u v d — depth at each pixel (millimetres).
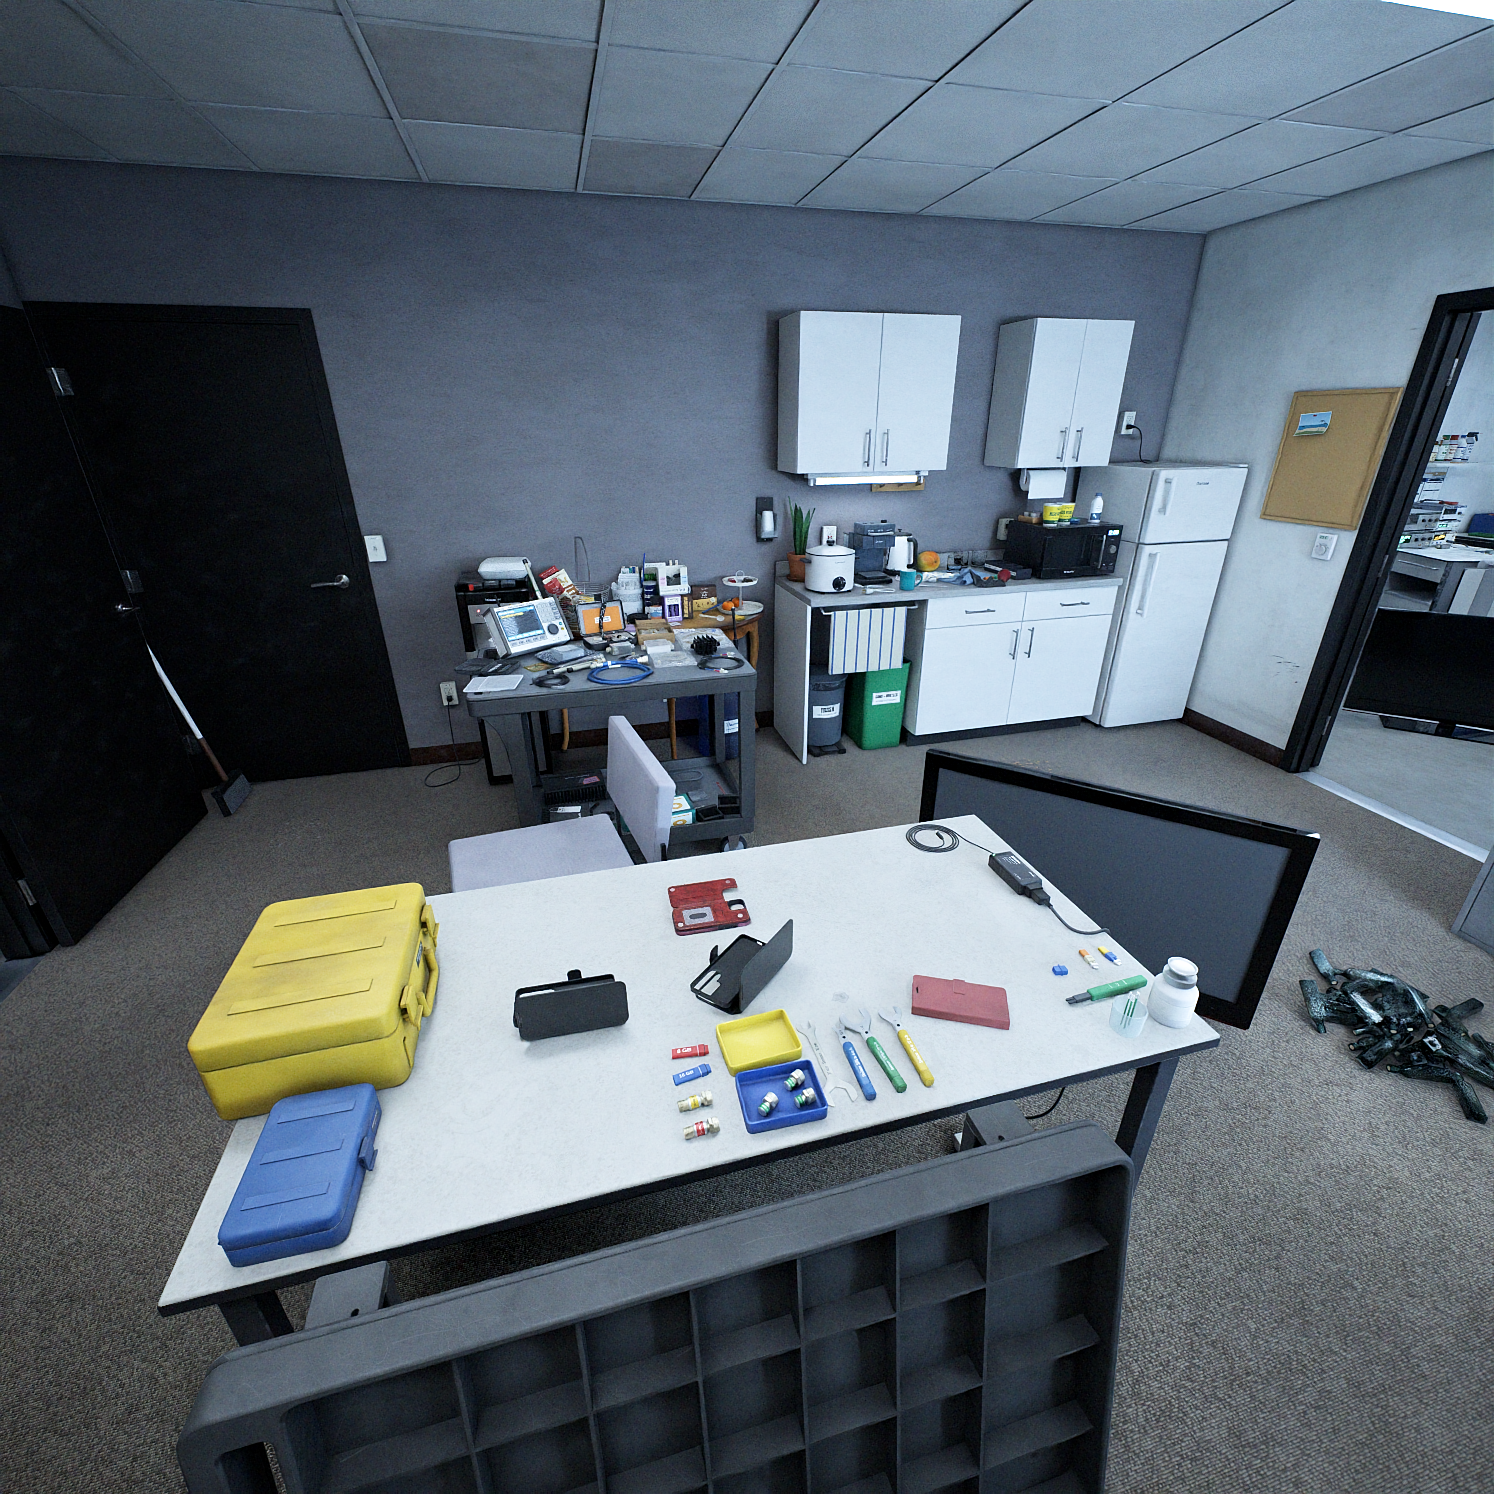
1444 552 4623
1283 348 3485
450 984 1278
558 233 3086
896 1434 894
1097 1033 1165
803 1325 812
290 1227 839
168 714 3146
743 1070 1090
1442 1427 1295
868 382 3355
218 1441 641
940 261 3522
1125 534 3841
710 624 3557
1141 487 3702
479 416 3282
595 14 1736
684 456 3578
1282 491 3557
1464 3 1703
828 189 3048
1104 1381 956
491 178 2880
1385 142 2583
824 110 2279
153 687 3061
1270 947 1950
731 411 3551
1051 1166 848
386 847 3105
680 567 3640
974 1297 907
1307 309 3357
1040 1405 1009
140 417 2967
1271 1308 1470
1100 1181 917
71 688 2603
